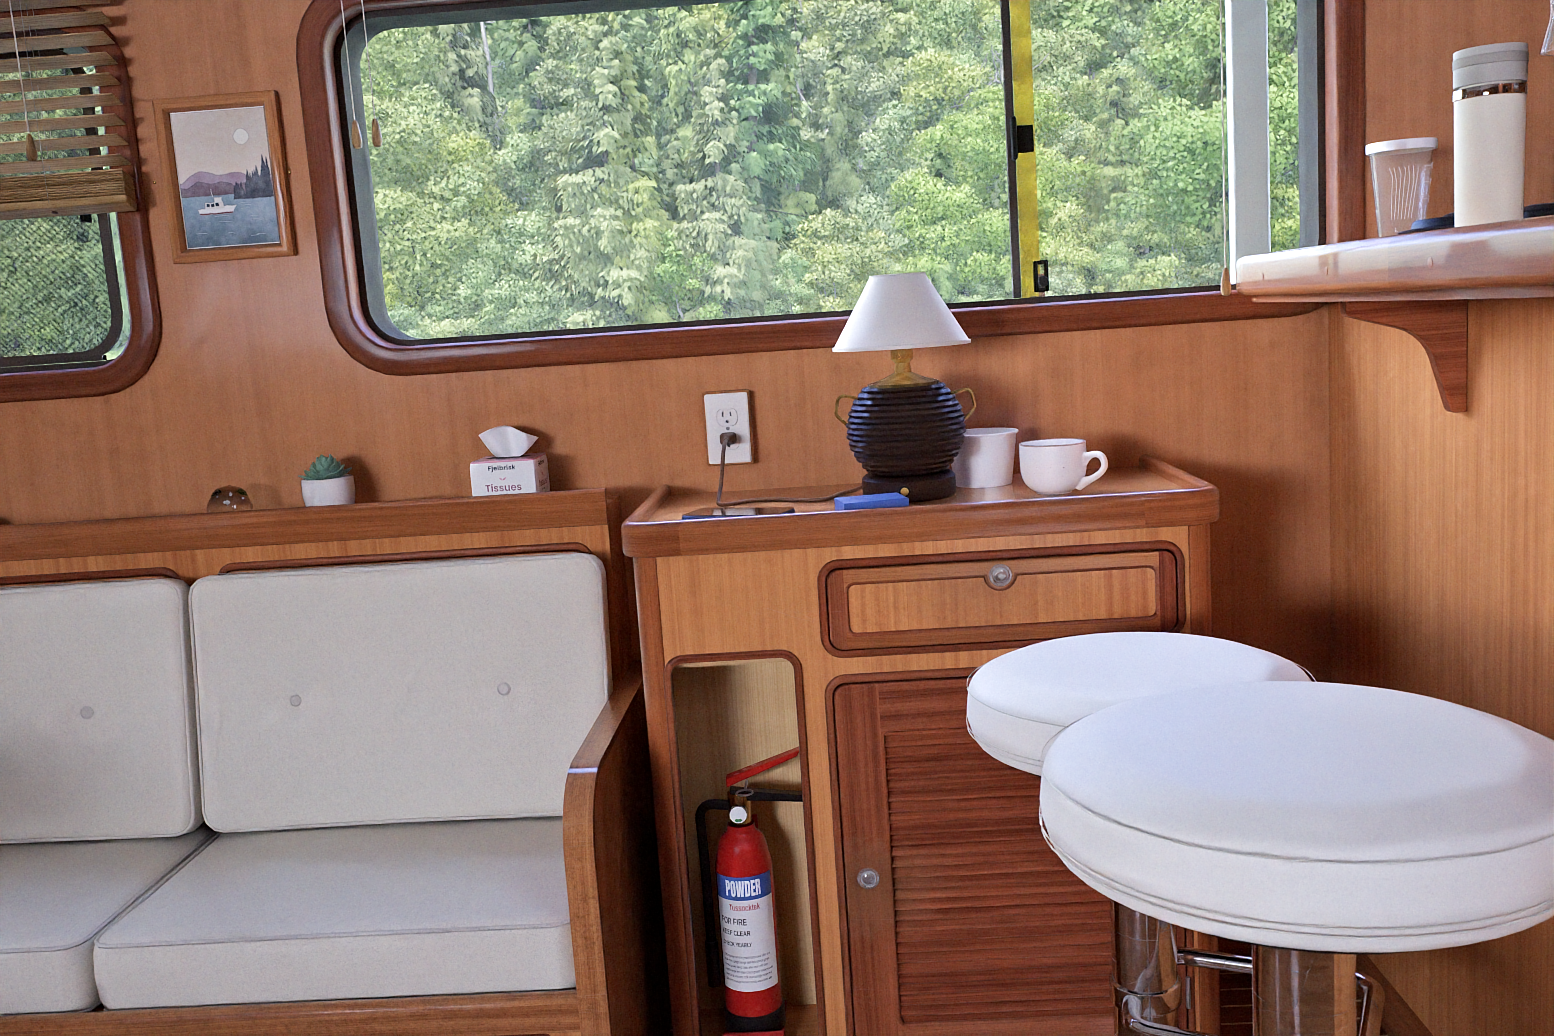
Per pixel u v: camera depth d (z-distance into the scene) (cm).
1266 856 82.0
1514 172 137.7
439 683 209.6
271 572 213.3
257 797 211.7
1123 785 91.8
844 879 191.0
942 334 193.9
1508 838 81.6
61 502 230.8
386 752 210.3
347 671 210.4
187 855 209.4
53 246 228.4
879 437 196.6
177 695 212.2
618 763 194.0
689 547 183.2
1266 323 218.7
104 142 217.3
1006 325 218.8
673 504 213.9
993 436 206.7
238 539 216.3
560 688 209.3
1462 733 95.9
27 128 214.3
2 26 214.9
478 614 209.3
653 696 188.4
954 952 192.3
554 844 201.6
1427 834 81.5
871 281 198.4
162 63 219.2
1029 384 221.6
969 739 186.9
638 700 214.9
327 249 221.1
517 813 210.5
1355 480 210.7
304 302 224.1
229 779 212.0
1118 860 88.8
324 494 218.2
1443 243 125.3
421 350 222.9
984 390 222.0
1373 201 215.3
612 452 225.9
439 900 183.8
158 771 212.0
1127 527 180.7
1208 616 184.3
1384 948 81.4
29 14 217.2
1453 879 80.3
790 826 208.3
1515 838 81.7
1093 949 191.1
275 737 211.3
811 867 190.6
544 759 209.3
